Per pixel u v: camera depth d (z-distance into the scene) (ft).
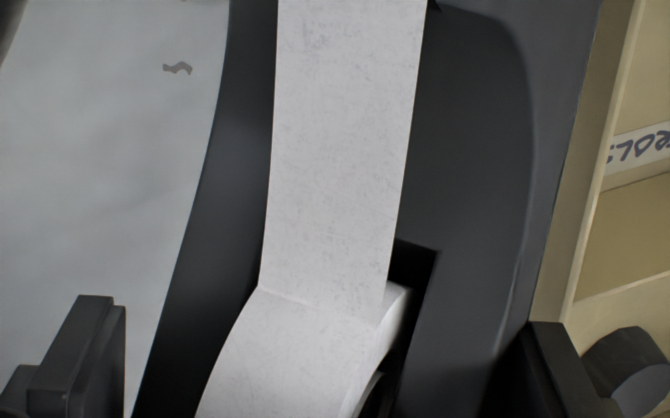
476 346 0.649
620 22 0.900
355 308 0.629
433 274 0.653
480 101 0.598
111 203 0.981
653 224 1.189
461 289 0.649
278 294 0.641
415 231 0.651
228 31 0.630
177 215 1.018
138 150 0.961
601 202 1.208
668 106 1.187
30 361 1.045
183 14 0.904
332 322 0.630
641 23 1.101
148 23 0.896
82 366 0.592
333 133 0.581
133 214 0.997
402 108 0.558
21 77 0.877
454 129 0.617
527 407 0.629
